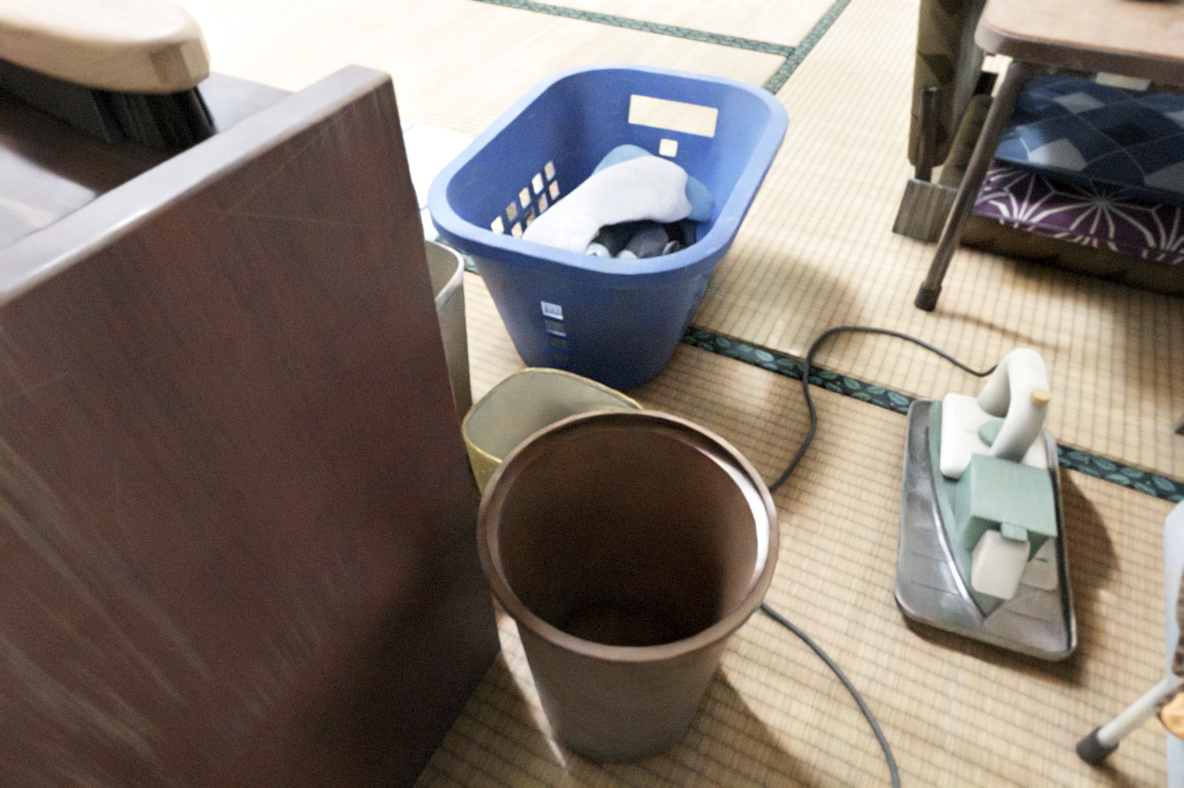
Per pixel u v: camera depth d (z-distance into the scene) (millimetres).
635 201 809
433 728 532
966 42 910
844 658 601
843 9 1654
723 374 835
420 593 443
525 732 563
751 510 452
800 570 658
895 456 748
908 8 1654
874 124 1261
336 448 324
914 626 620
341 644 381
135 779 281
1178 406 793
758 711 572
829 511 702
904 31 1557
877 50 1487
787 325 893
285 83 1405
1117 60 640
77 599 232
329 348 298
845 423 781
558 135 916
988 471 620
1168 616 415
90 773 260
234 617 301
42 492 210
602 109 939
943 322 894
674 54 1484
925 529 667
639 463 517
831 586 647
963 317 900
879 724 564
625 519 557
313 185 262
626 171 823
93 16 249
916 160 952
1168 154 826
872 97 1335
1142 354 851
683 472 505
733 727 564
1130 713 495
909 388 816
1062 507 673
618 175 823
